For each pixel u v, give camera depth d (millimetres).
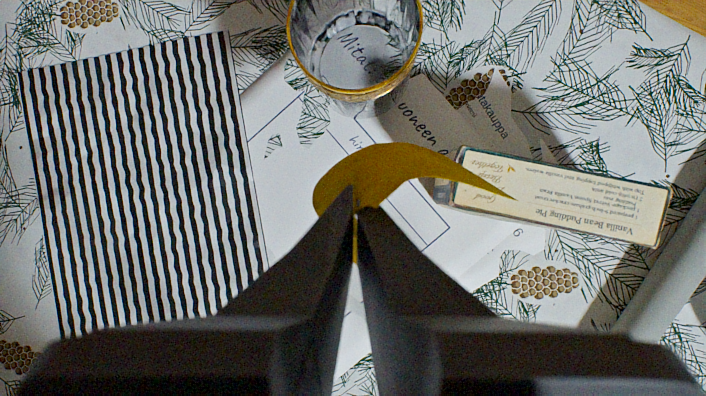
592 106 327
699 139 319
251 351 50
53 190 360
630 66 322
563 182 242
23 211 364
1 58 366
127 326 55
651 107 322
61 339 52
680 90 319
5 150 365
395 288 80
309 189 344
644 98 322
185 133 351
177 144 352
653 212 239
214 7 351
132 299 354
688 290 297
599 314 327
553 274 329
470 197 249
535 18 328
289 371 60
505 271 332
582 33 324
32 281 362
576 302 328
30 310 363
